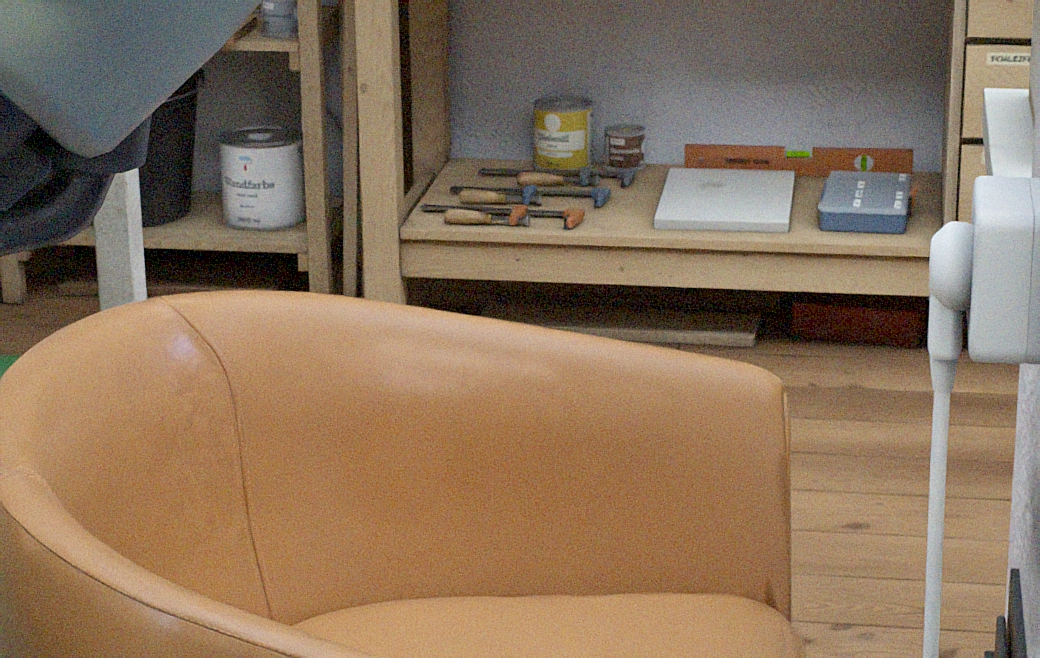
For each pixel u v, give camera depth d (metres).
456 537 2.194
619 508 2.193
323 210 4.158
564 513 2.194
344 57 4.221
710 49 4.304
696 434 2.183
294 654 1.563
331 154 4.482
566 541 2.197
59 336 1.961
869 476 3.504
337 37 4.405
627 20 4.310
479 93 4.398
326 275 4.197
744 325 4.091
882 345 4.043
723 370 2.194
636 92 4.351
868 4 4.233
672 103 4.347
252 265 4.509
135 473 1.985
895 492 3.446
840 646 2.988
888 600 3.110
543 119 4.264
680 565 2.197
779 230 3.918
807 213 4.023
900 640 3.002
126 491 1.967
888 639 3.005
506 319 4.135
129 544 1.967
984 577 3.172
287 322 2.136
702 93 4.333
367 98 3.895
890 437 3.648
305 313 2.147
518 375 2.175
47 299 4.331
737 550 2.193
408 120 4.435
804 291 3.906
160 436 2.026
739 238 3.892
